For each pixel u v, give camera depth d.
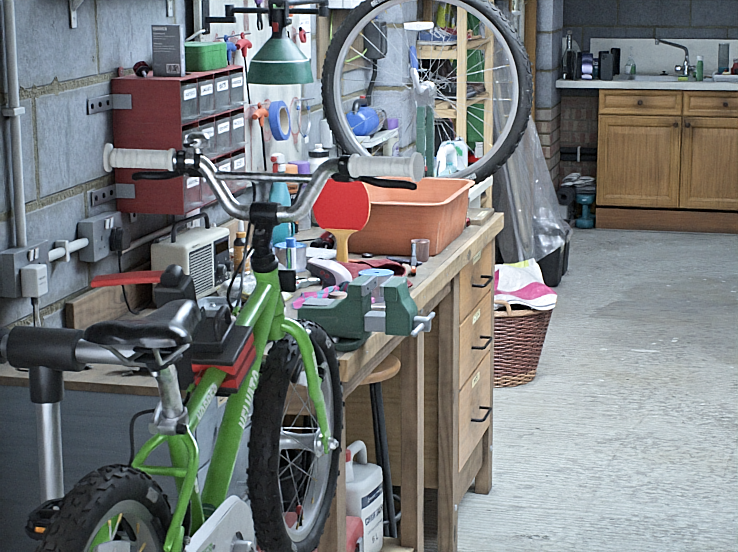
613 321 7.203
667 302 7.579
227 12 3.831
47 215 3.167
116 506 1.758
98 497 1.698
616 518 4.731
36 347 2.161
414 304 3.231
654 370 6.371
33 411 2.905
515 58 4.553
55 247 3.203
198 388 2.039
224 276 3.742
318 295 3.558
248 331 2.124
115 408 2.859
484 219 4.639
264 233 2.237
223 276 3.736
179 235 3.658
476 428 4.668
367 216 3.963
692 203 9.323
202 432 2.871
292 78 3.422
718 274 8.213
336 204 3.979
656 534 4.601
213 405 2.921
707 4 9.642
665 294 7.752
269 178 2.240
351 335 3.210
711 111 9.185
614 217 9.482
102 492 1.708
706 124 9.206
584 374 6.318
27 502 2.949
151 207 3.465
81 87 3.291
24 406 2.908
